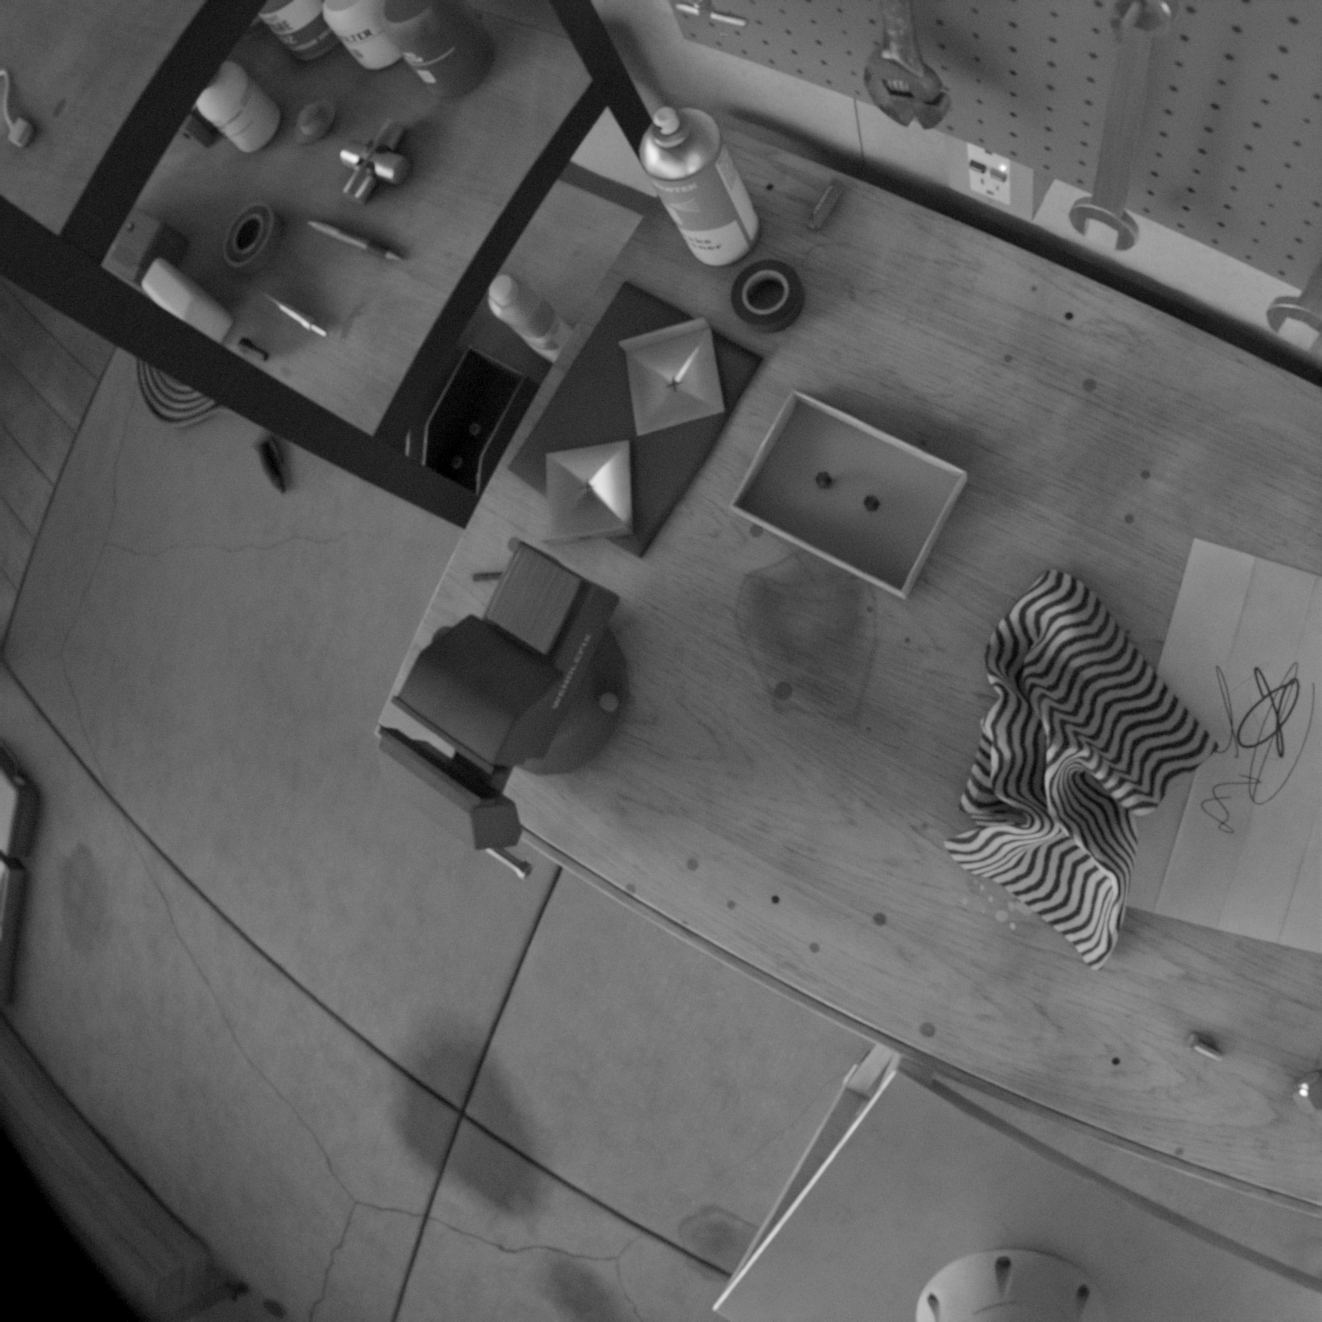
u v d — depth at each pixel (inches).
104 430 71.43
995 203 33.70
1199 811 34.04
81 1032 59.38
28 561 68.44
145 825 64.51
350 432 31.11
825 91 36.14
